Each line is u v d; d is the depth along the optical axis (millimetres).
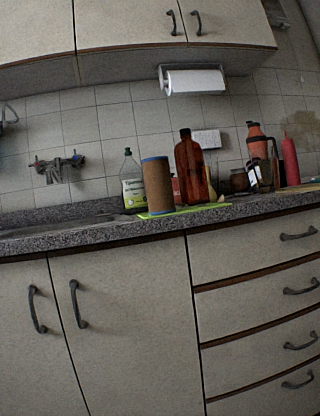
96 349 597
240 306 650
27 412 564
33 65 871
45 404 573
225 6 953
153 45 904
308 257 681
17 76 918
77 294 593
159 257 621
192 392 631
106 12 881
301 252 678
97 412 593
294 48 1335
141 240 615
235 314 648
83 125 1162
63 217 1125
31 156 1128
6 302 568
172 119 1220
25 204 1123
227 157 1256
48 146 1139
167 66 1074
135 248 614
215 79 1062
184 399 627
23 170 1122
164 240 623
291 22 1341
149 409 613
